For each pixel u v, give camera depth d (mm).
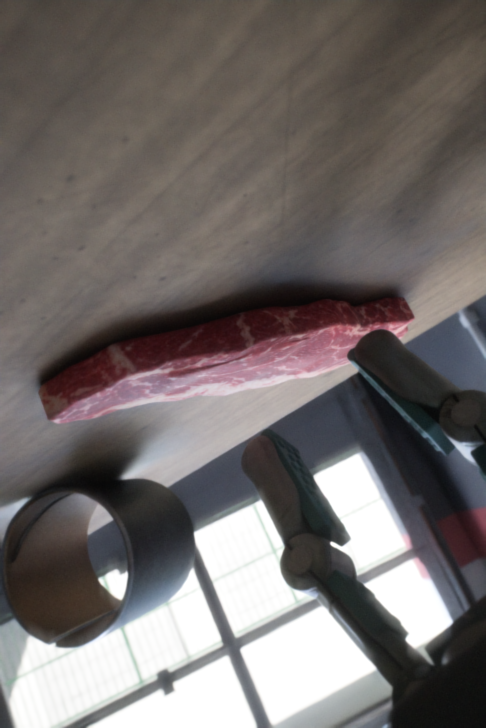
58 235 91
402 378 142
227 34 71
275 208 114
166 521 255
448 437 129
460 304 271
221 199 103
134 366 134
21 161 74
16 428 160
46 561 262
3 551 239
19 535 245
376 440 2984
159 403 200
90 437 200
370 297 197
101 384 134
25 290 101
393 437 3088
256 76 79
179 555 258
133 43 66
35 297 105
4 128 69
